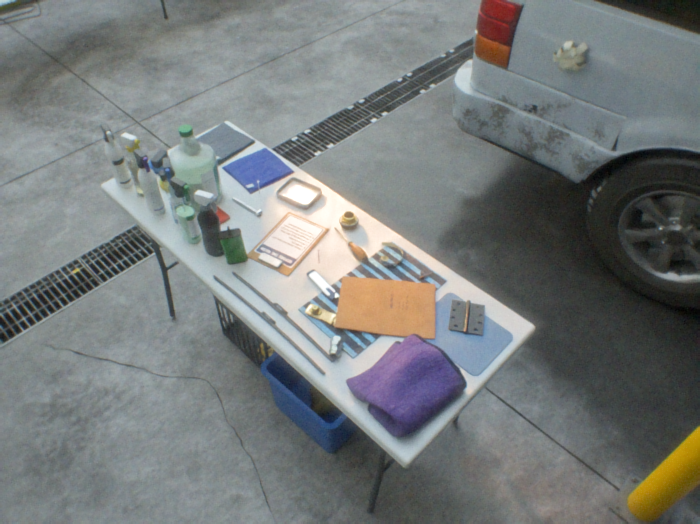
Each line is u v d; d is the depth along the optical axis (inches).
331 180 130.55
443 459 86.79
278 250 75.37
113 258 120.26
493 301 70.41
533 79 96.24
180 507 81.34
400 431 56.96
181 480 83.95
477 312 68.74
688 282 99.84
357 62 166.48
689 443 67.49
